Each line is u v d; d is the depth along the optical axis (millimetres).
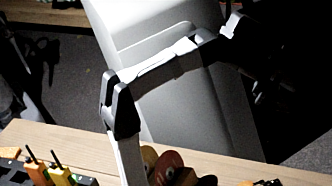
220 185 2053
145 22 2580
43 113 3878
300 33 3695
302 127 3218
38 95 4010
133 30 2579
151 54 2643
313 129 3189
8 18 4252
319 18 3681
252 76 1831
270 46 3694
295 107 3322
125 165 1812
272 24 3815
